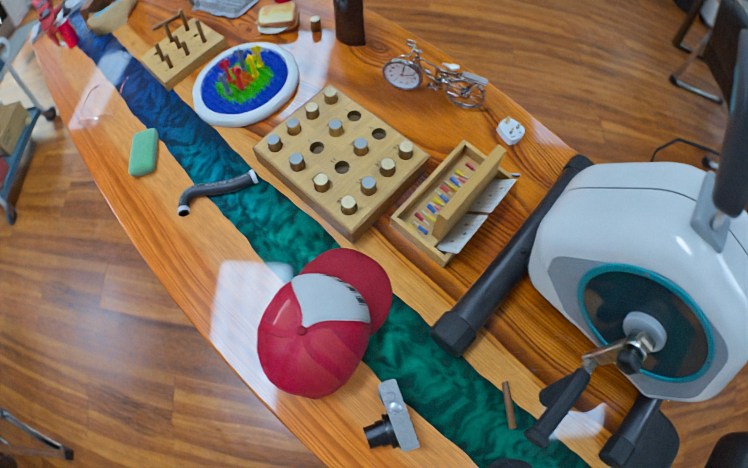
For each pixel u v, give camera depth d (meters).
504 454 0.638
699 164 1.749
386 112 0.860
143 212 0.785
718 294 0.321
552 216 0.529
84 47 0.992
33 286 1.495
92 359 1.400
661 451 0.878
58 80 0.947
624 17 2.157
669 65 2.018
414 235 0.731
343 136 0.776
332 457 0.639
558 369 0.687
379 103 0.869
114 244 1.569
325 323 0.583
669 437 0.888
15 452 0.884
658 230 0.371
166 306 1.487
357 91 0.880
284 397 0.673
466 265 0.751
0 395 1.288
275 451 1.321
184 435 1.324
